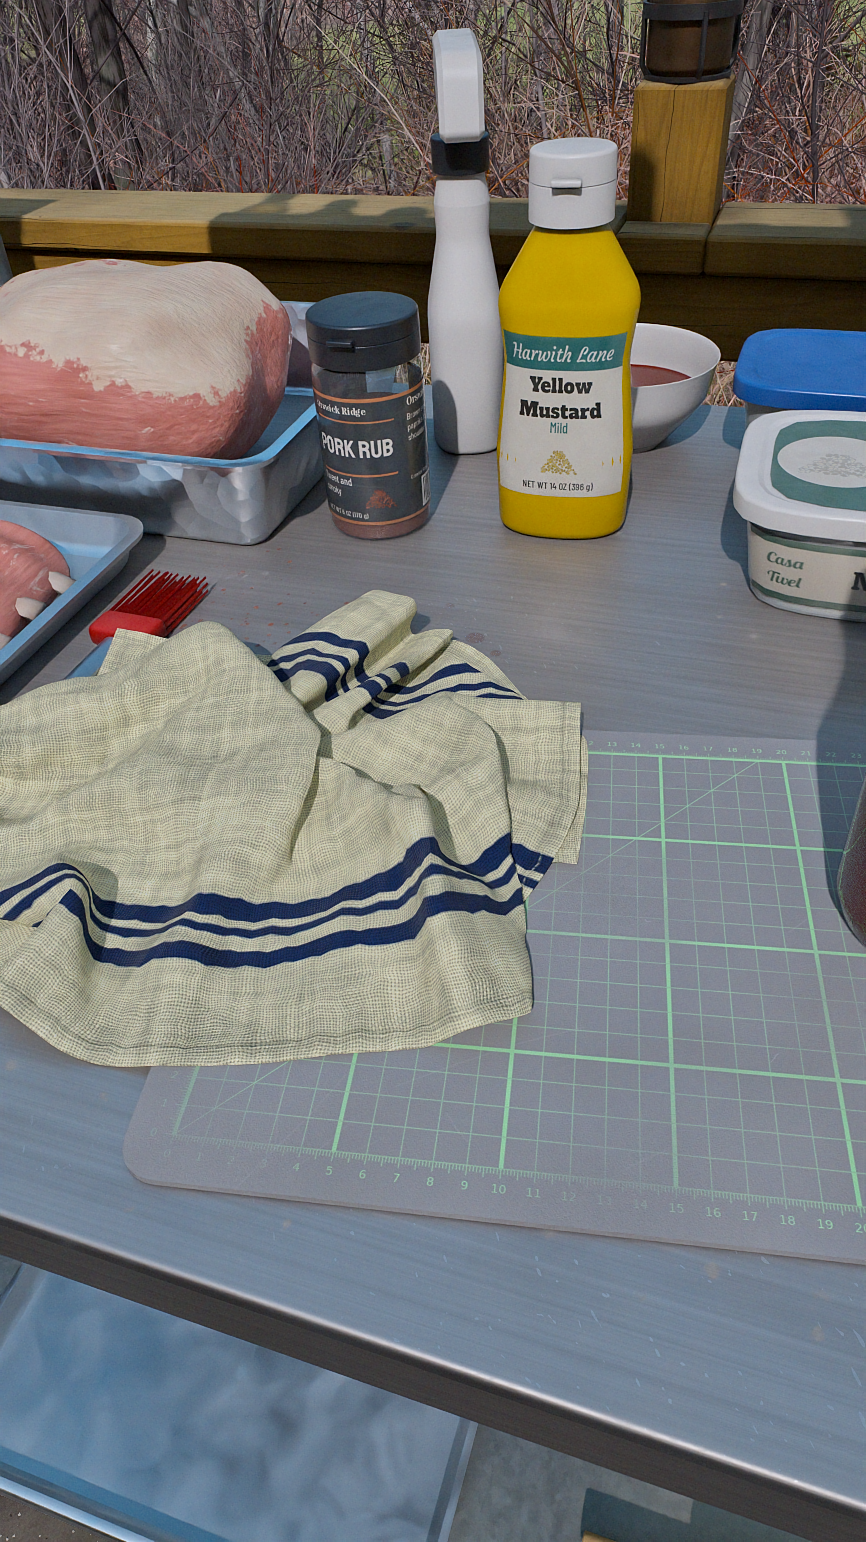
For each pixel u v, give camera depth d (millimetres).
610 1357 265
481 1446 825
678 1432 251
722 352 1107
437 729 422
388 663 493
